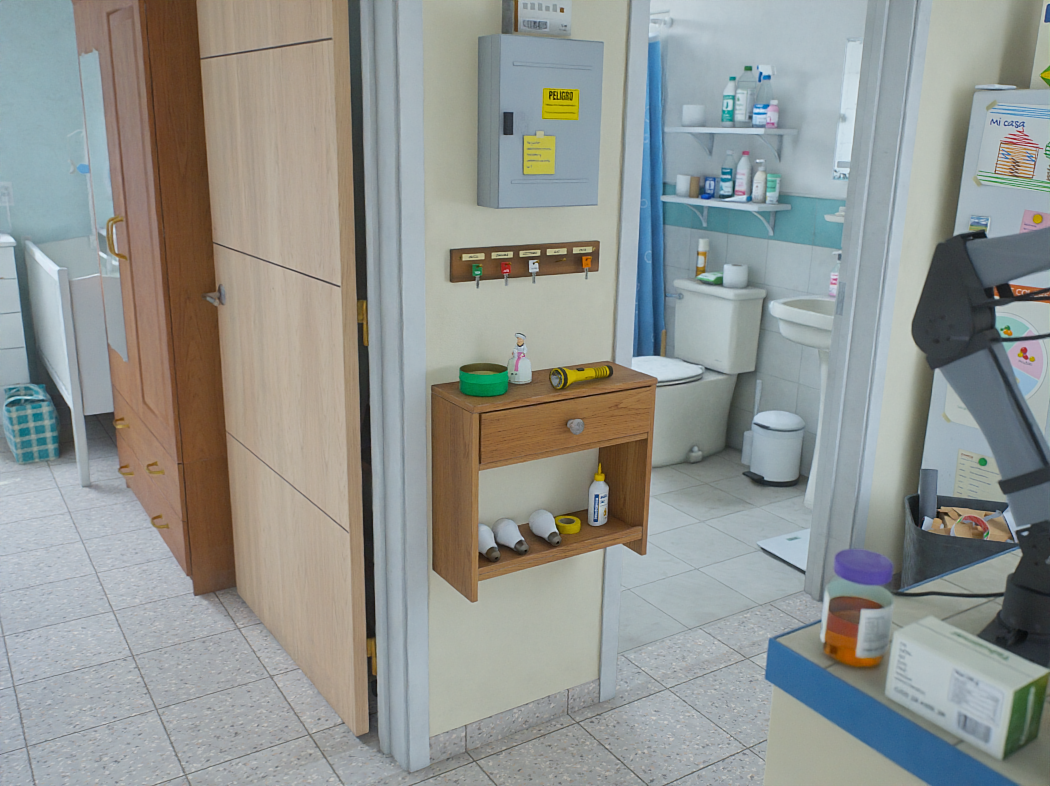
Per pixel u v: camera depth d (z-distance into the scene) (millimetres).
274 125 2231
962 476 2801
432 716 2240
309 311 2210
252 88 2316
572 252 2119
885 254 2717
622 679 2626
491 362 2091
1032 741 884
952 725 892
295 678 2603
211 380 2904
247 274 2538
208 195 2770
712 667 2693
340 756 2286
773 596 3110
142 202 2850
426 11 1821
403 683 2172
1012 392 1005
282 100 2169
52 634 2803
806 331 3561
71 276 4833
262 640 2791
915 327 1058
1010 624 1053
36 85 4615
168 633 2820
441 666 2219
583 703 2490
